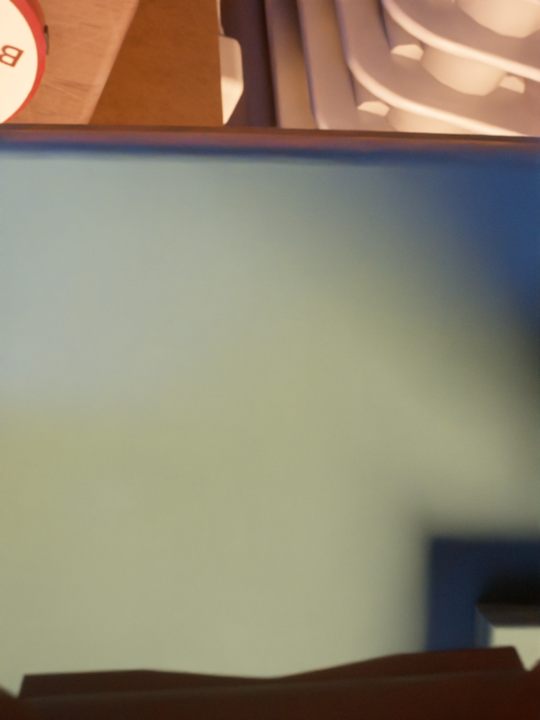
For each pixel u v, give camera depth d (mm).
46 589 125
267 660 126
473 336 124
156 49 556
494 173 123
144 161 124
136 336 124
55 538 125
